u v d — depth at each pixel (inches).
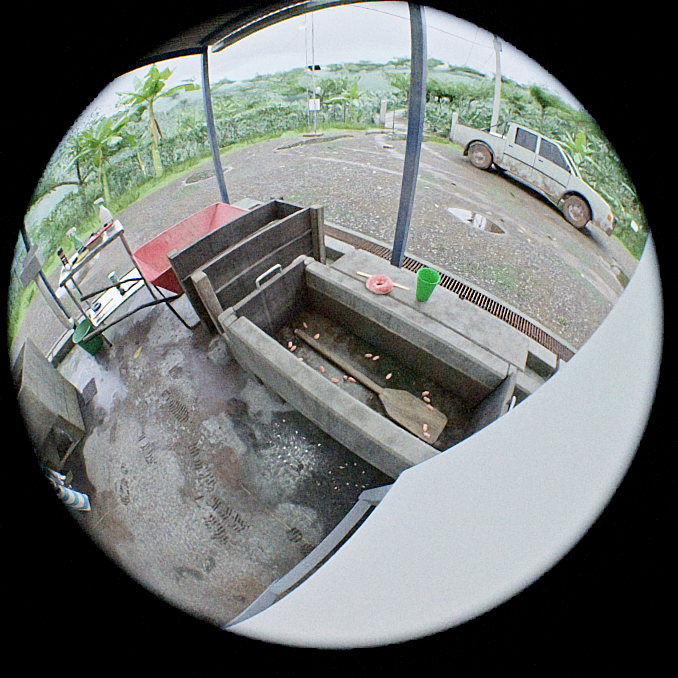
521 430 3.81
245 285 49.74
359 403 24.88
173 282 51.42
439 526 4.09
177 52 27.28
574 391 2.54
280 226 49.24
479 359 27.72
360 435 23.77
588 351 2.54
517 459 3.24
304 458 42.88
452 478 5.82
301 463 42.19
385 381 36.59
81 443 35.69
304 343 41.27
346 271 38.43
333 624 2.37
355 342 41.30
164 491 34.72
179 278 47.22
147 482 35.07
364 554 6.73
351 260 40.29
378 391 34.53
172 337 61.57
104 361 54.83
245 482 38.98
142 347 59.01
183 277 47.97
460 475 5.43
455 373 31.62
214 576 23.46
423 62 22.09
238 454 42.69
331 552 30.30
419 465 11.30
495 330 30.59
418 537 4.51
